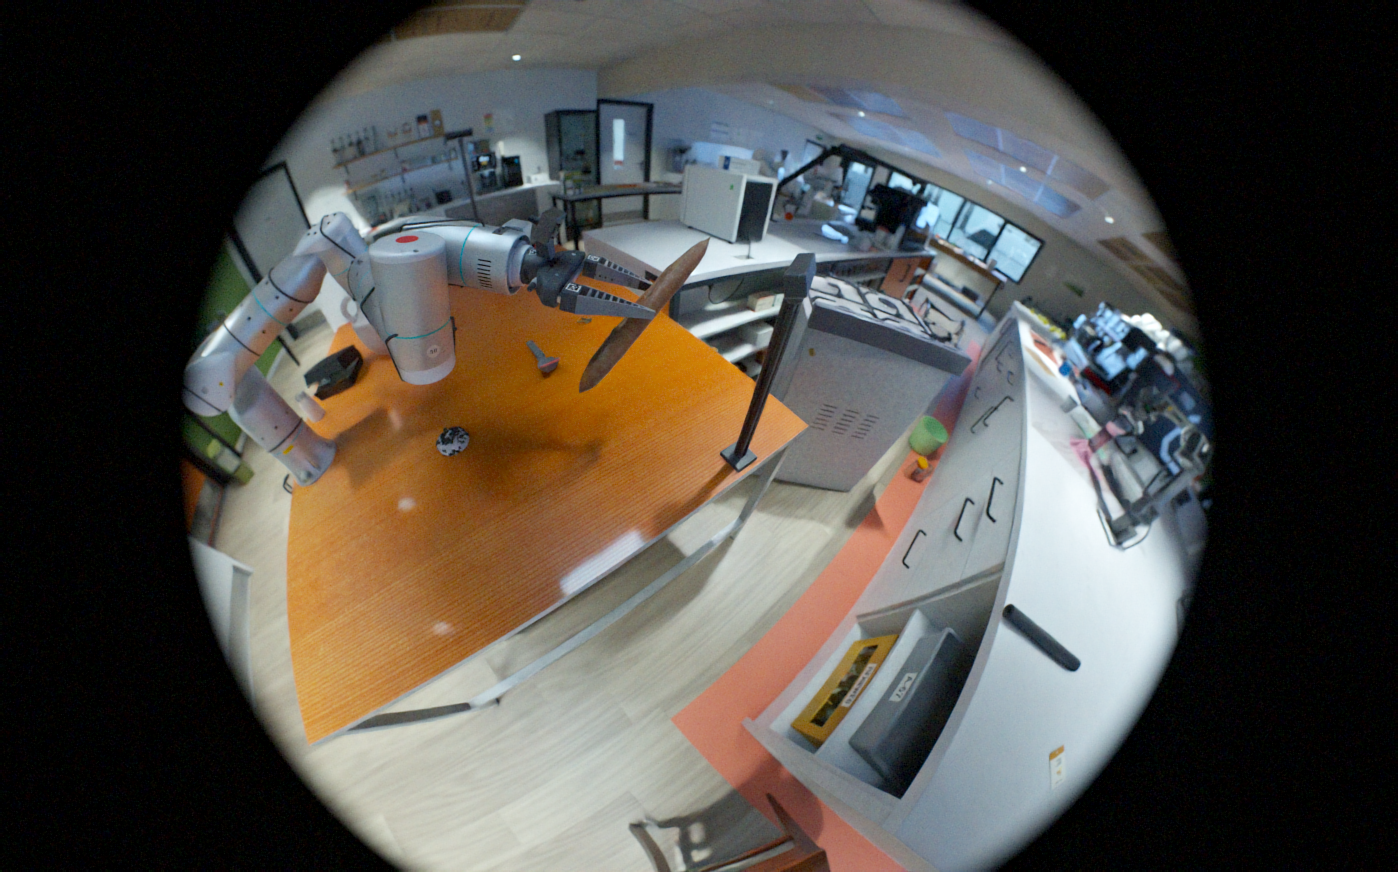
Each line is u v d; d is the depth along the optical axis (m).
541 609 0.424
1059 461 0.668
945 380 0.882
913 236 2.267
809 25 0.962
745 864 0.525
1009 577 0.418
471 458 0.575
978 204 4.224
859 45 0.900
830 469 1.393
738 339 1.738
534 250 0.355
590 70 2.330
